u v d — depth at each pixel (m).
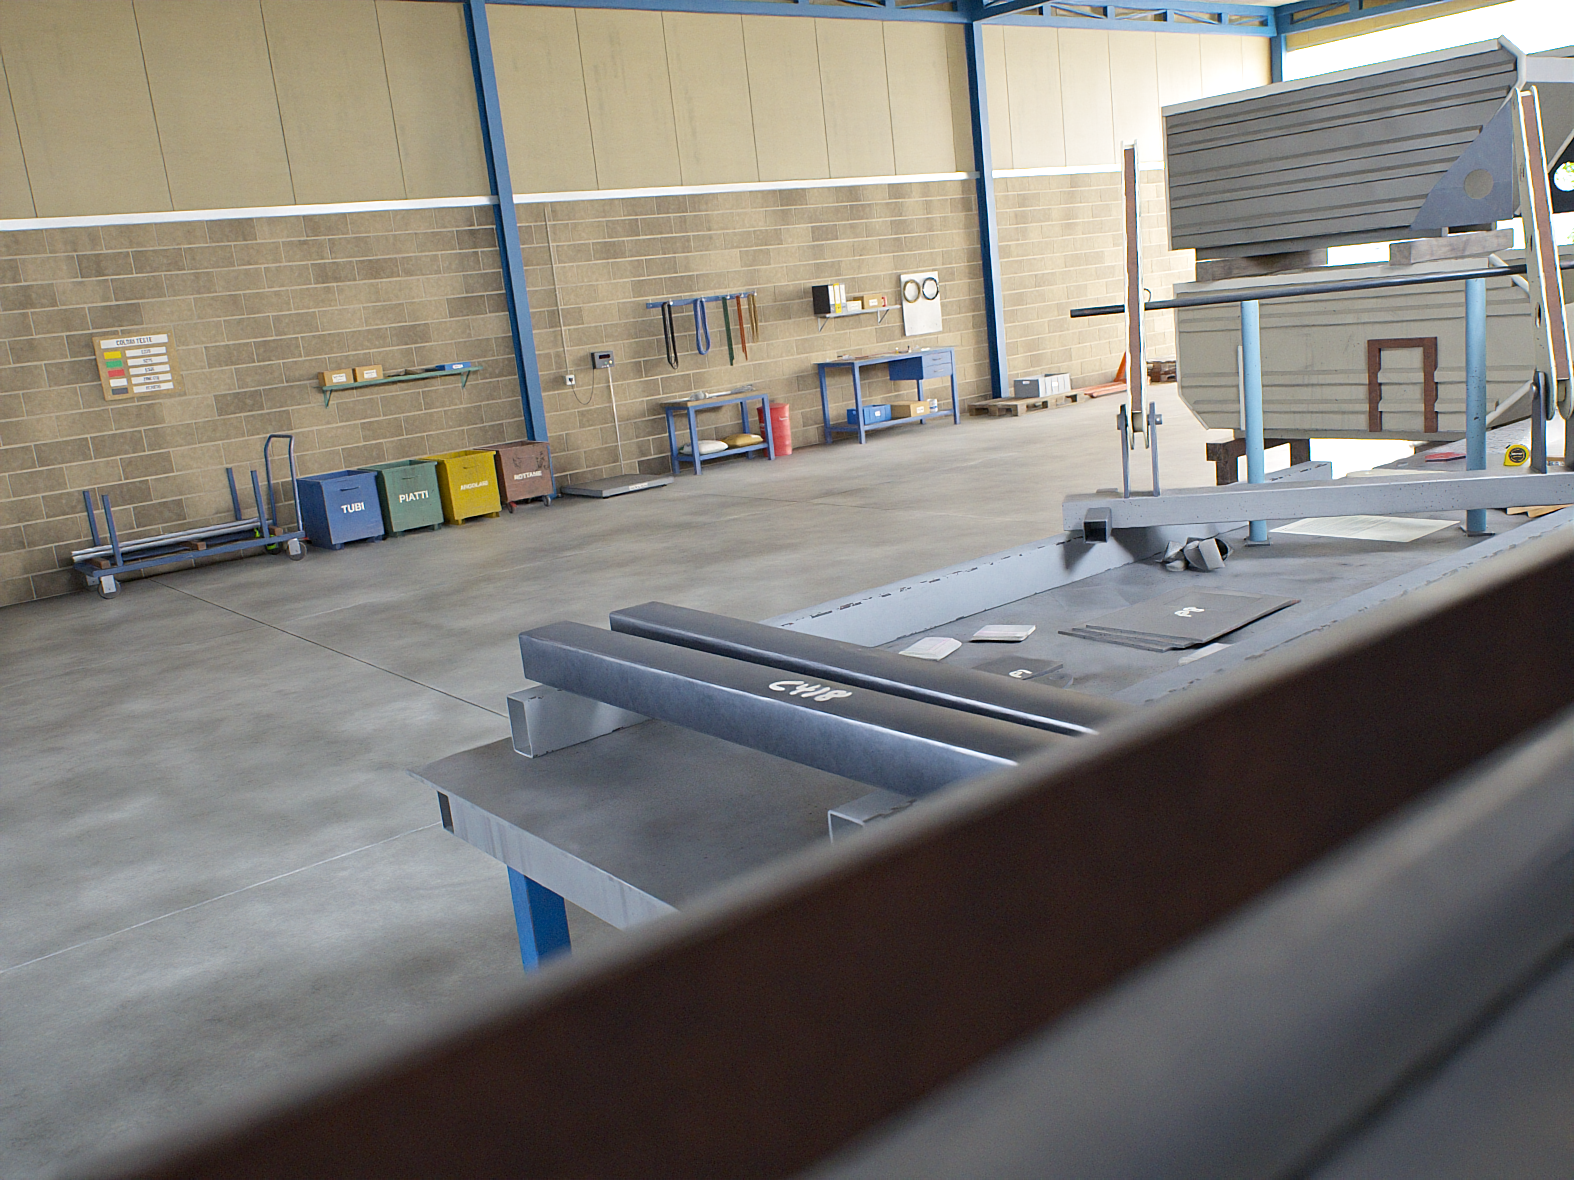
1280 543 3.815
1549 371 3.310
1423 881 0.228
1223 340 8.382
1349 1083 0.199
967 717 1.938
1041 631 3.179
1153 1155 0.175
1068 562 3.602
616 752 2.649
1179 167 8.369
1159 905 0.268
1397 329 7.514
